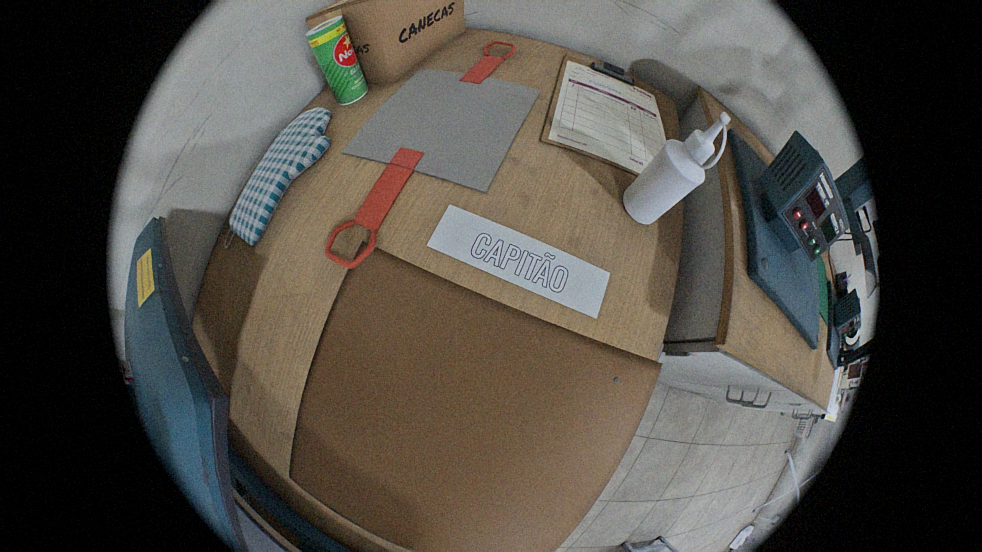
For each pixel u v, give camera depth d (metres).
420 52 0.357
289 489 0.158
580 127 0.321
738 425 0.777
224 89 0.138
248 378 0.205
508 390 0.229
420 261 0.262
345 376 0.224
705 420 0.821
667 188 0.209
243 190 0.269
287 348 0.226
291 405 0.205
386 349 0.235
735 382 0.275
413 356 0.235
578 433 0.215
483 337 0.243
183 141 0.105
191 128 0.110
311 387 0.216
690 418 0.834
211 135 0.164
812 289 0.165
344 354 0.231
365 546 0.141
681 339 0.260
